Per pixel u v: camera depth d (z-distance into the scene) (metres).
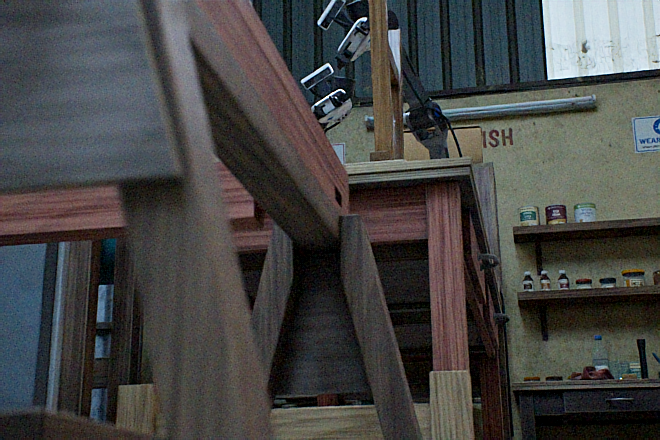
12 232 1.617
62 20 0.622
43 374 1.926
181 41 0.658
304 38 6.101
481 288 2.391
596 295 5.016
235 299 0.593
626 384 4.535
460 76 5.832
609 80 5.568
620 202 5.339
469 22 5.917
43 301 1.944
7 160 0.602
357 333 1.465
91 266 1.900
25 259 1.968
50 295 1.973
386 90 2.123
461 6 5.956
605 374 4.644
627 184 5.360
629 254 5.253
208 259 0.572
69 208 1.610
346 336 1.529
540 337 5.219
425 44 5.935
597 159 5.430
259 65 1.135
